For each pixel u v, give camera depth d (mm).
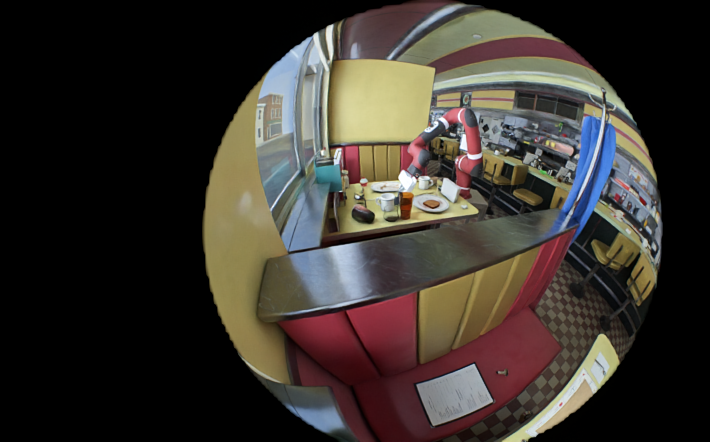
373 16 545
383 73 1200
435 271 300
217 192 86
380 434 292
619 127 1331
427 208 1099
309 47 313
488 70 2723
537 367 580
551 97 2533
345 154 1489
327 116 1179
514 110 3565
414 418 392
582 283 1480
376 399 439
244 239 172
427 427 359
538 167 2420
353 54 1591
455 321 458
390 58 2194
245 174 172
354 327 297
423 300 344
